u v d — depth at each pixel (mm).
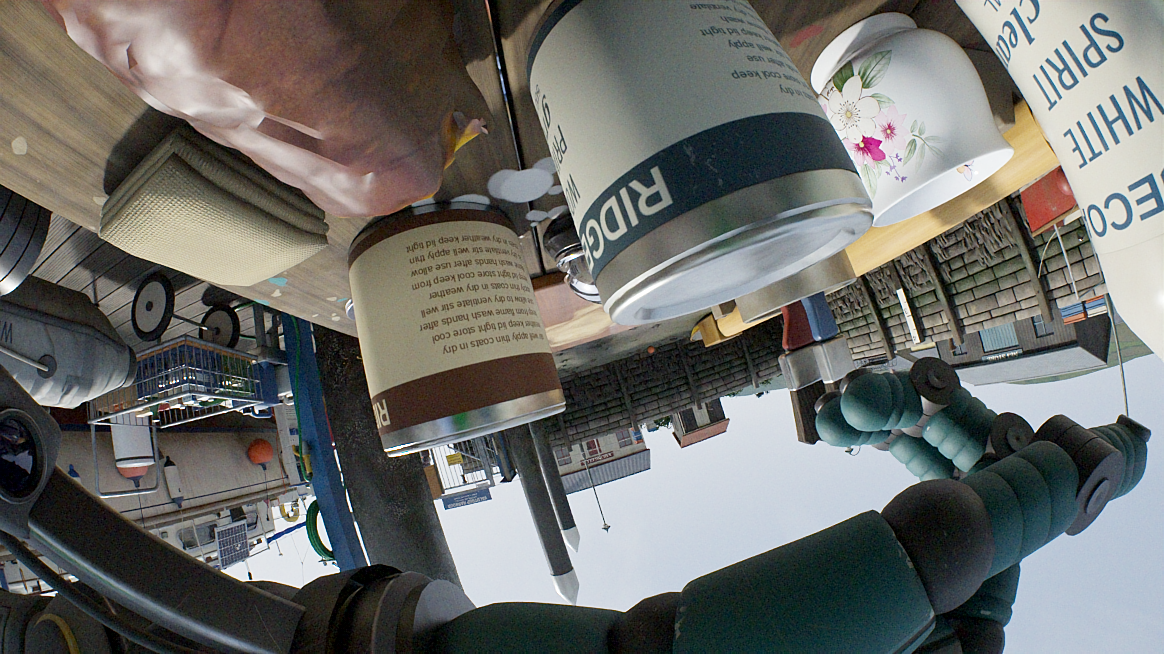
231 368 1548
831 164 87
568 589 6213
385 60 72
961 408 57
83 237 842
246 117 60
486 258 220
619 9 101
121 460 1779
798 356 299
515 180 222
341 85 67
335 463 2068
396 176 97
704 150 90
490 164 201
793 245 113
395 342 199
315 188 93
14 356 400
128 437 1871
